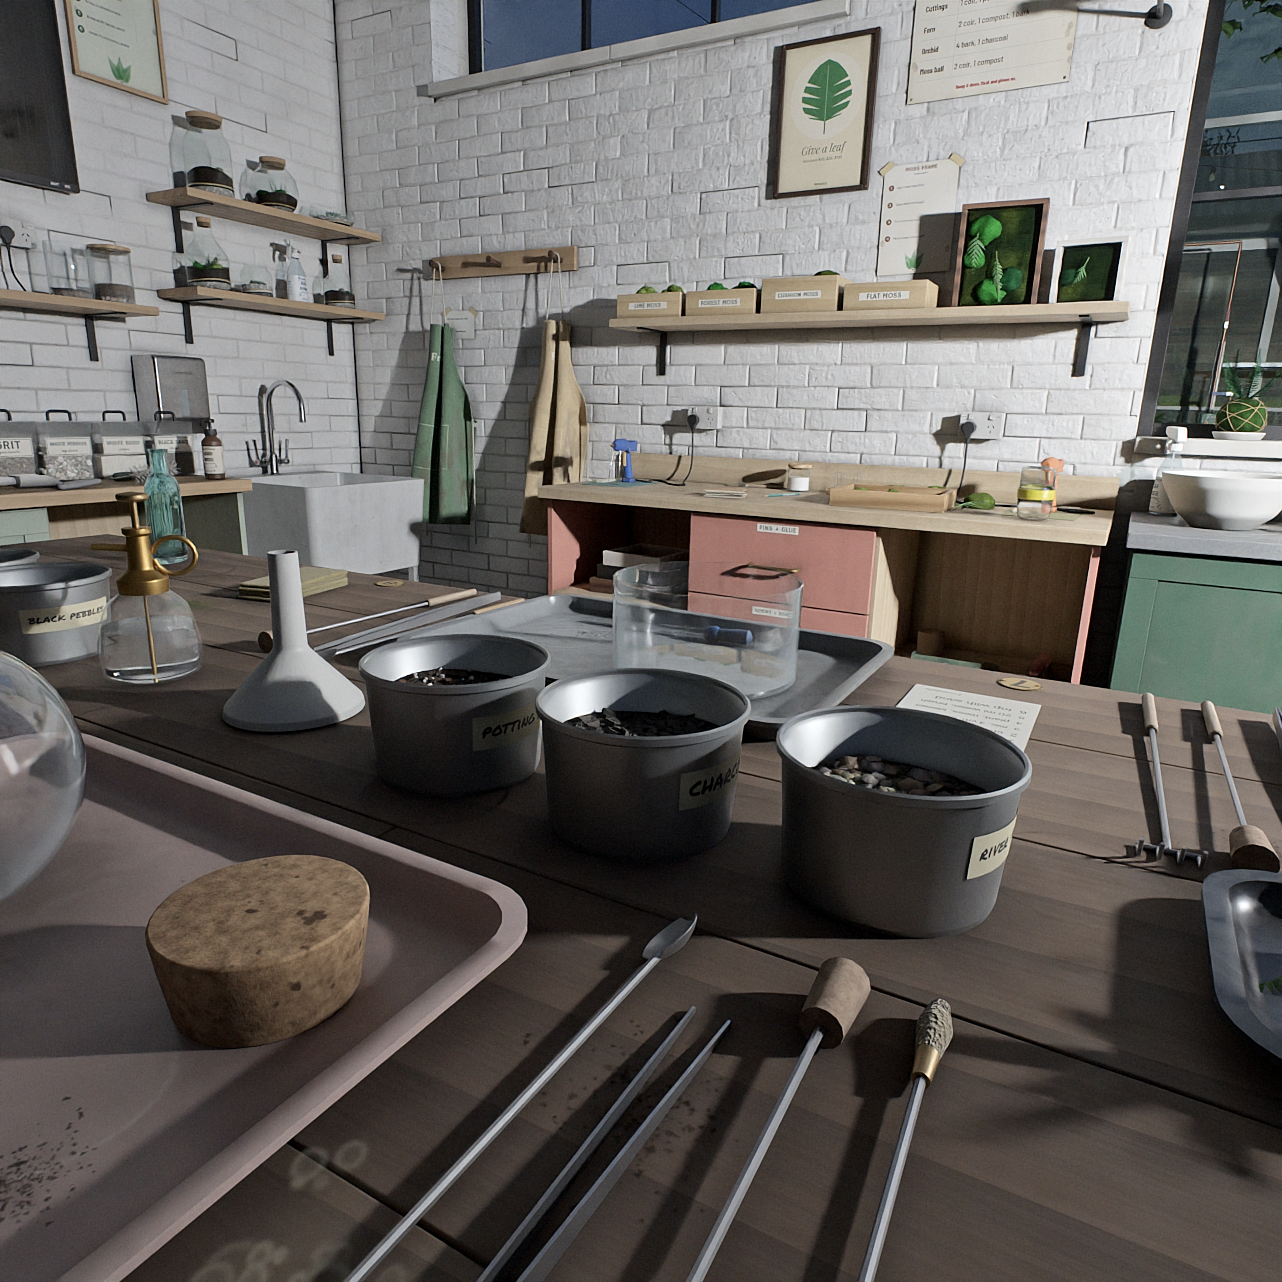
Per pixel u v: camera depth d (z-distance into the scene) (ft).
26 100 8.126
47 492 7.170
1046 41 7.414
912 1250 0.826
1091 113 7.377
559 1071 1.038
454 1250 0.815
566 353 10.187
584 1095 1.002
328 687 2.165
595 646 2.857
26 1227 0.813
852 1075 1.043
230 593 3.567
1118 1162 0.930
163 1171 0.875
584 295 10.150
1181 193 7.727
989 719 2.282
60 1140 0.909
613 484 9.206
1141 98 7.188
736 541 7.953
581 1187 0.884
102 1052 1.032
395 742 1.742
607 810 1.494
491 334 10.923
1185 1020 1.154
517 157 10.201
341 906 1.124
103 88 8.871
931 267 8.235
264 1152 0.835
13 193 8.321
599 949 1.274
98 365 9.217
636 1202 0.869
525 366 10.784
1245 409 7.363
